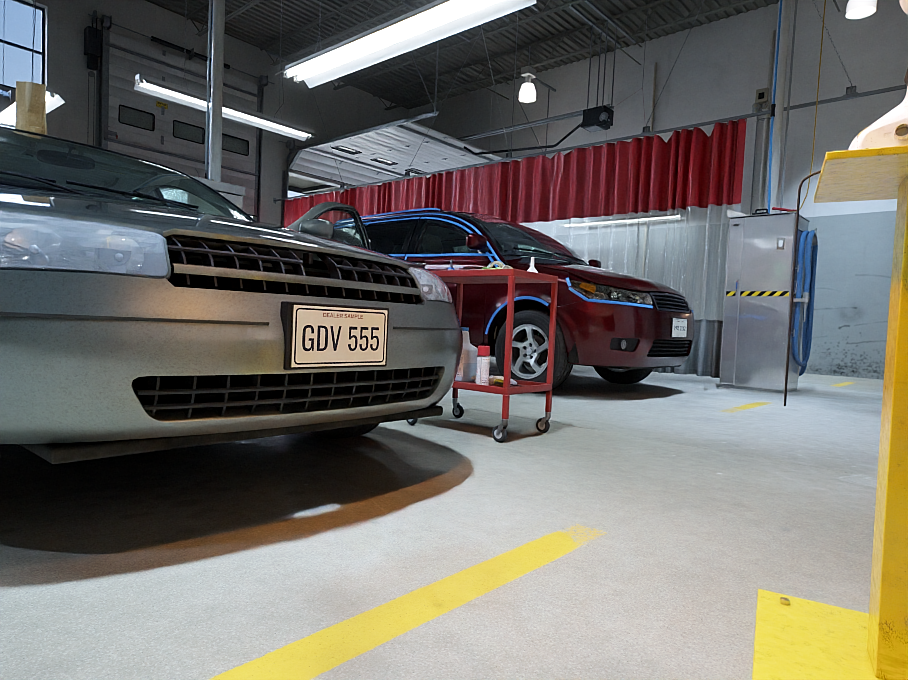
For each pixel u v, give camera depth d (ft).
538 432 10.524
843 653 3.536
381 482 6.845
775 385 20.014
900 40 29.523
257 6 35.839
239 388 4.686
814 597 4.367
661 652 3.512
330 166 44.820
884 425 3.431
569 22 36.104
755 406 15.956
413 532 5.282
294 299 5.062
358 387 6.151
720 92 34.943
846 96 20.112
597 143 26.064
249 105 40.709
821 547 5.416
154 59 35.972
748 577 4.660
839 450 10.194
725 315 21.053
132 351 4.183
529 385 10.666
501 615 3.857
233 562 4.490
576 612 3.946
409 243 20.154
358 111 47.777
